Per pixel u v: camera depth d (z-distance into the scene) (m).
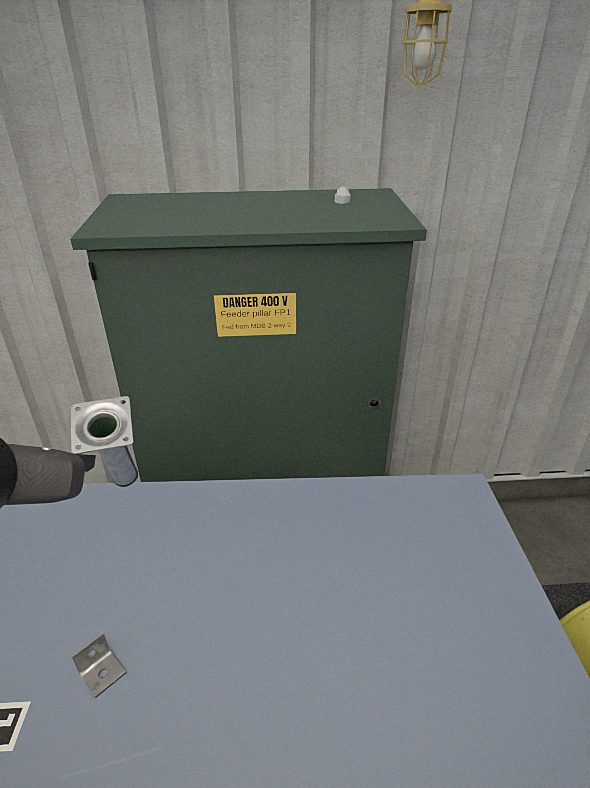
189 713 0.699
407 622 0.812
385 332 1.284
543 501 2.200
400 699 0.712
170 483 1.095
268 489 1.077
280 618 0.820
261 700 0.713
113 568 0.907
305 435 1.451
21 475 0.340
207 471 1.502
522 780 0.629
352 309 1.243
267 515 1.013
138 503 1.045
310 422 1.426
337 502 1.042
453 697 0.714
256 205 1.282
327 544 0.949
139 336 1.245
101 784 0.629
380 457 1.516
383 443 1.486
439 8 1.101
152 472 1.490
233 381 1.335
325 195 1.355
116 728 0.683
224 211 1.241
